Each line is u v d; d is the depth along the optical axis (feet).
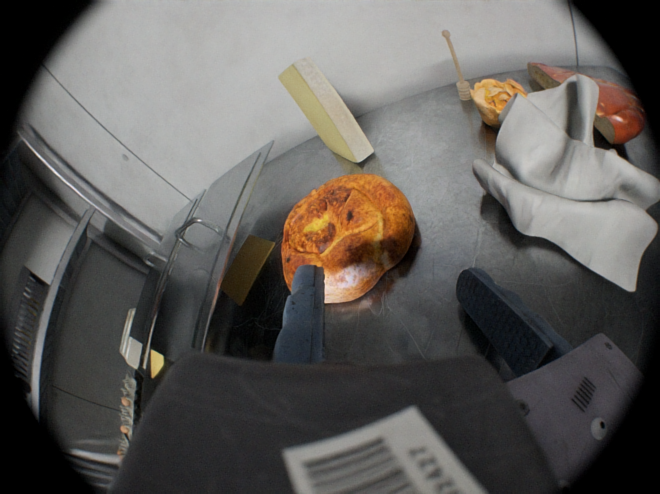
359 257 0.544
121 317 2.671
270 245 0.951
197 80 0.986
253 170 0.948
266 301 0.804
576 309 0.274
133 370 2.522
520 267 0.408
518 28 0.497
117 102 0.943
